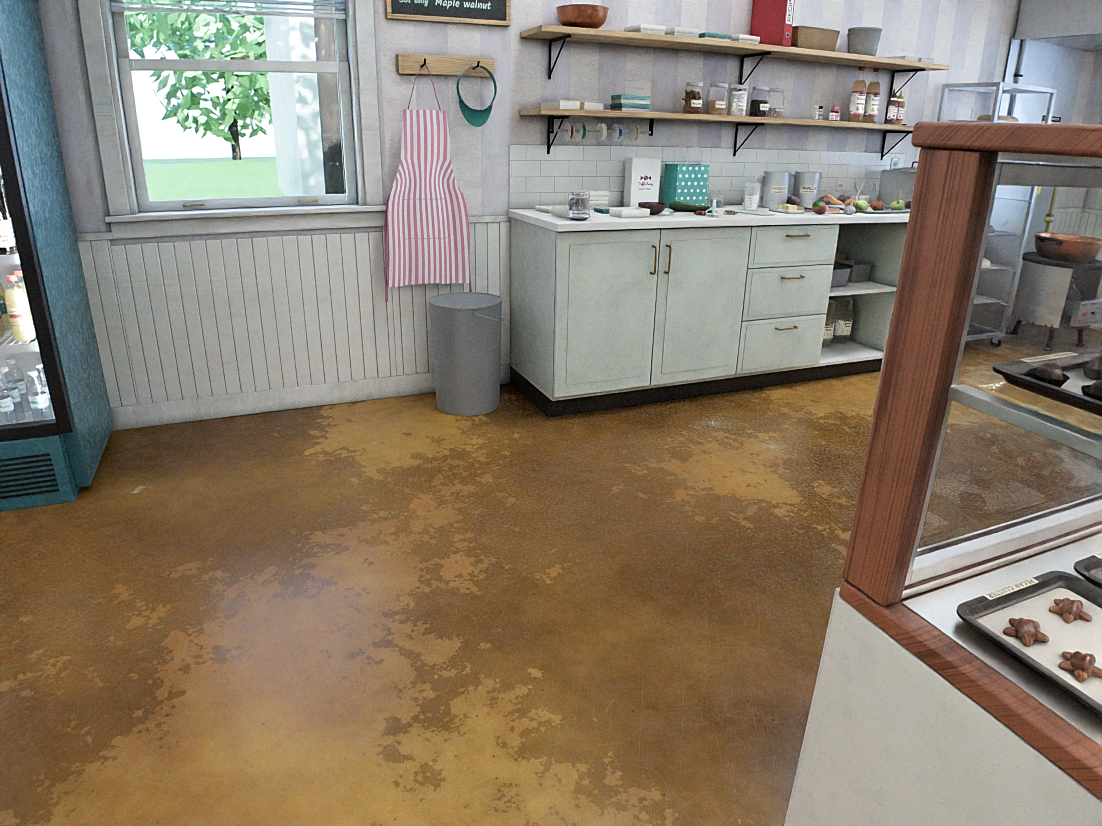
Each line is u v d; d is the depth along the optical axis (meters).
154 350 3.076
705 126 3.736
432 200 3.255
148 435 3.075
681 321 3.364
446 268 3.412
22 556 2.167
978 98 4.398
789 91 3.857
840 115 4.038
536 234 3.197
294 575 2.122
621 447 3.040
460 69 3.152
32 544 2.233
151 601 1.981
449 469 2.817
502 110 3.311
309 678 1.717
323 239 3.197
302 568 2.158
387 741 1.541
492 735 1.565
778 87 3.823
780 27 3.435
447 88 3.184
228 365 3.220
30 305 2.252
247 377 3.270
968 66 4.281
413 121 3.119
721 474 2.810
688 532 2.394
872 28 3.663
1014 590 0.818
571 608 2.000
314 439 3.068
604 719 1.614
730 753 1.522
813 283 3.596
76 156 2.727
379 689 1.690
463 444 3.045
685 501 2.598
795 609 2.003
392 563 2.195
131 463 2.811
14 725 1.530
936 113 4.305
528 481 2.731
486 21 3.130
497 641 1.864
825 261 3.581
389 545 2.291
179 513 2.449
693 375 3.501
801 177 3.863
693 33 3.302
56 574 2.084
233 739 1.530
